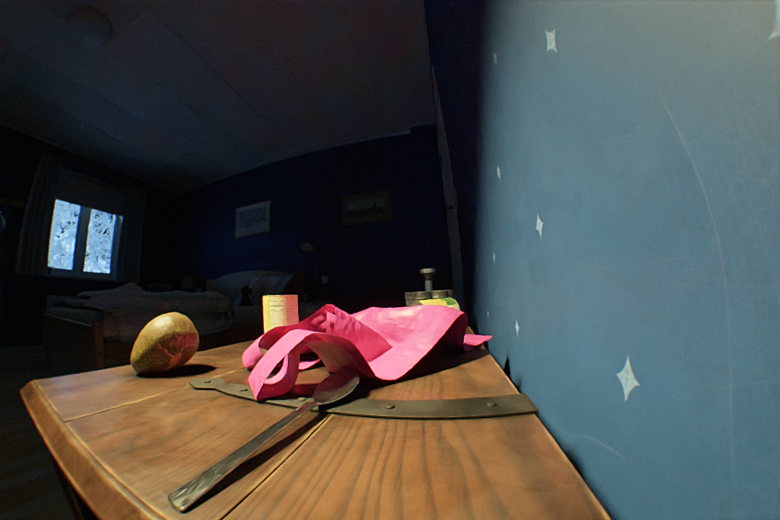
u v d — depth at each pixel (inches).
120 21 30.32
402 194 105.82
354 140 113.02
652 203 3.66
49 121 44.43
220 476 3.32
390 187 107.22
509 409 6.18
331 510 3.09
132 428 4.28
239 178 125.95
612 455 4.47
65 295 64.64
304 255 111.63
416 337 12.02
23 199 44.23
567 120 6.37
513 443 4.66
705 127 2.05
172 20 37.81
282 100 81.39
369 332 13.88
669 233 3.29
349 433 5.82
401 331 15.79
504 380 8.73
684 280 2.98
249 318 73.98
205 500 2.79
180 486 2.93
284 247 114.28
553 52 5.90
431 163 99.99
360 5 48.22
